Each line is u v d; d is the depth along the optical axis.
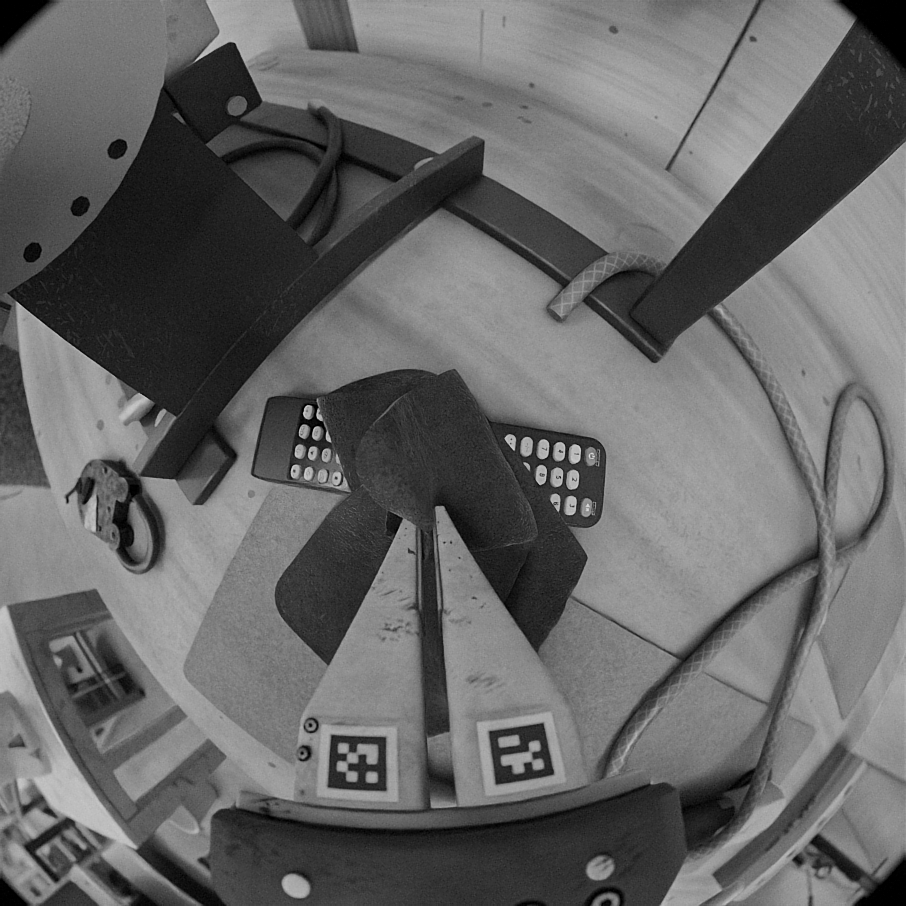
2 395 0.504
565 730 0.063
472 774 0.056
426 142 0.226
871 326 0.148
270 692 0.179
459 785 0.055
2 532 1.149
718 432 0.191
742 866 0.109
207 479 0.186
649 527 0.187
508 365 0.200
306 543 0.183
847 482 0.181
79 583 1.093
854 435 0.185
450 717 0.071
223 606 0.186
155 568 0.193
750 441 0.190
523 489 0.163
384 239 0.194
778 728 0.139
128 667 1.043
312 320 0.208
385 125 0.232
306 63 0.265
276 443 0.173
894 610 0.156
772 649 0.171
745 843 0.134
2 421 0.513
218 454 0.188
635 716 0.164
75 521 0.200
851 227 0.110
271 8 0.190
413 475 0.122
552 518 0.163
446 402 0.156
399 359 0.202
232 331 0.153
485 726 0.065
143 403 0.179
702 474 0.189
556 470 0.169
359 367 0.203
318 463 0.172
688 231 0.210
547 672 0.077
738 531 0.183
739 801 0.122
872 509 0.174
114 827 0.139
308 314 0.208
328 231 0.210
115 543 0.181
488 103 0.233
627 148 0.222
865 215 0.089
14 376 0.546
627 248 0.208
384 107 0.236
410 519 0.122
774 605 0.175
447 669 0.081
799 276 0.195
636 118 0.196
